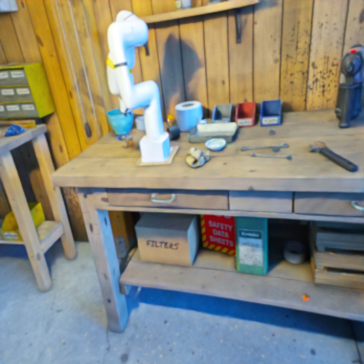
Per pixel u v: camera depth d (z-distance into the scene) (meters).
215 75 1.777
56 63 2.053
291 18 1.577
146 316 1.850
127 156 1.502
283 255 1.693
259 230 1.496
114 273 1.671
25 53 2.090
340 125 1.411
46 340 1.830
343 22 1.527
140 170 1.334
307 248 1.719
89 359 1.680
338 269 1.555
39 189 2.520
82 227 2.543
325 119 1.541
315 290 1.474
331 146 1.265
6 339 1.888
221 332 1.691
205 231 1.786
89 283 2.165
